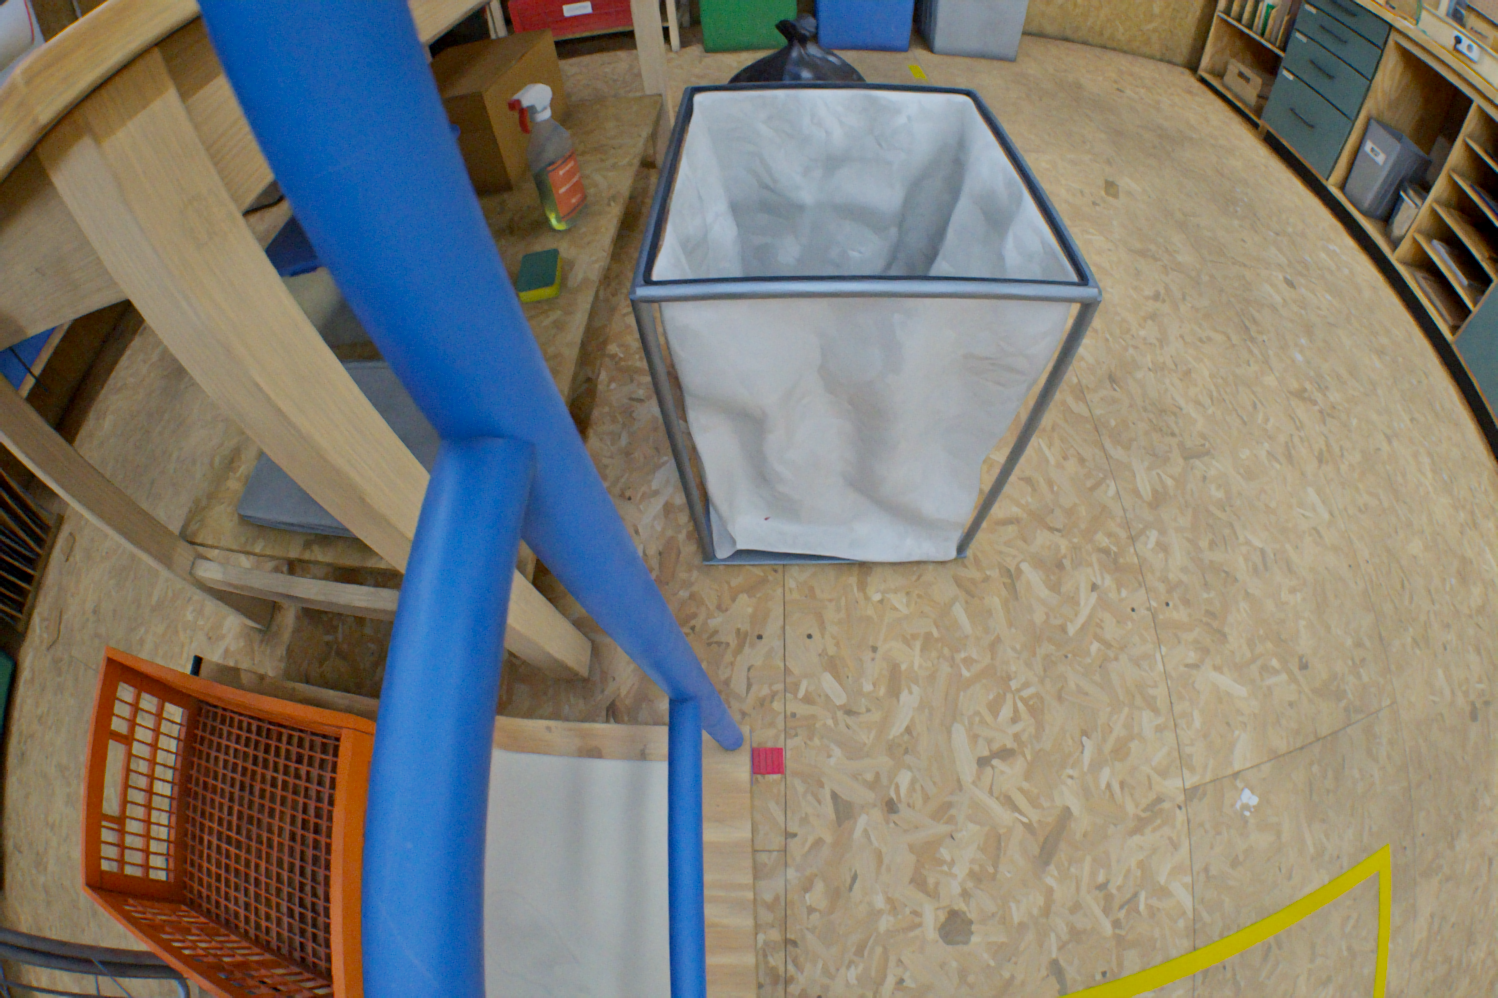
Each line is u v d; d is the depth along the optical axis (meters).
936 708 0.748
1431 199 1.019
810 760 0.716
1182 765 0.649
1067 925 0.539
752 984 0.423
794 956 0.554
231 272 0.222
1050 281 0.456
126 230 0.156
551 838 0.517
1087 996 0.465
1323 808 0.542
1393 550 0.786
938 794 0.676
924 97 0.704
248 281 0.235
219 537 0.659
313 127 0.052
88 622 0.758
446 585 0.086
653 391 1.098
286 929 0.387
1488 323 0.848
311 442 0.296
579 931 0.455
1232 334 1.156
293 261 0.711
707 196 0.763
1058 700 0.737
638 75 2.071
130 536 0.525
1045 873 0.591
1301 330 1.168
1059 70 2.132
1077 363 1.108
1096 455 0.978
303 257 0.713
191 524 0.671
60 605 0.768
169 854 0.387
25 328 0.209
